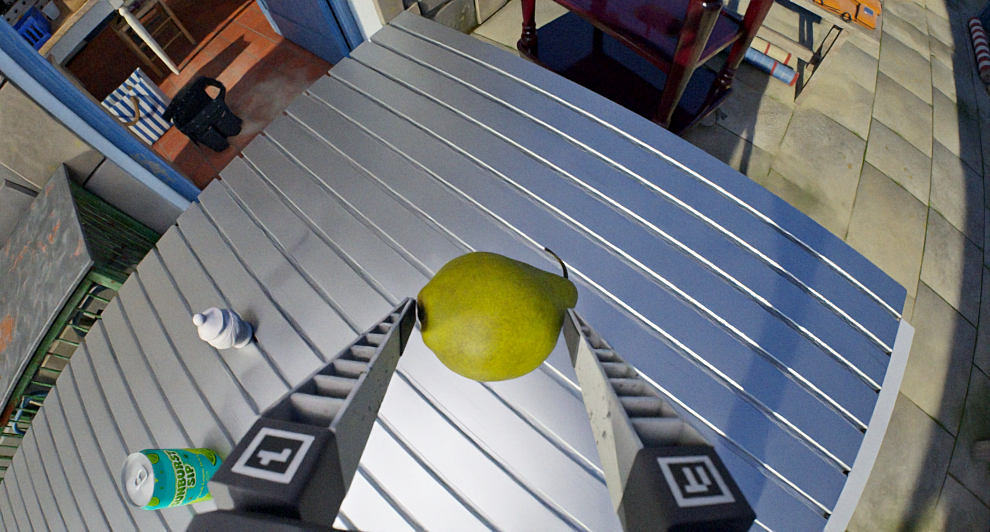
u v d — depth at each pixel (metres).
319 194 0.548
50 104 0.690
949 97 1.456
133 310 0.507
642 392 0.119
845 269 0.417
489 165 0.535
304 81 1.874
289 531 0.055
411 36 0.677
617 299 0.440
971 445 0.836
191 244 0.543
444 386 0.421
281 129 0.617
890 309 0.389
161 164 1.176
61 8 1.551
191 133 1.606
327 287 0.485
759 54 1.539
